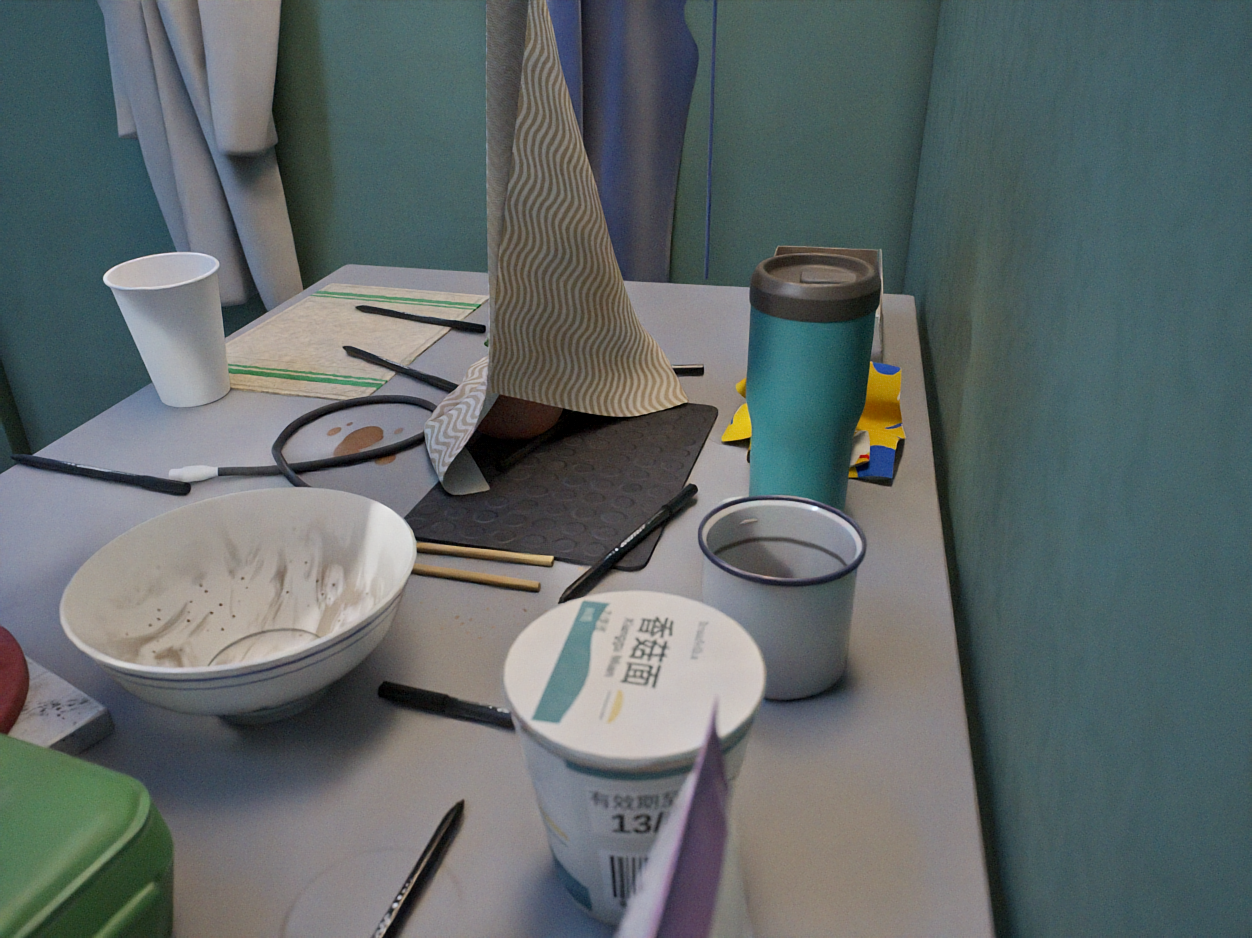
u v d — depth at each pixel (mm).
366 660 571
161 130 1519
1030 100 563
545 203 737
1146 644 287
